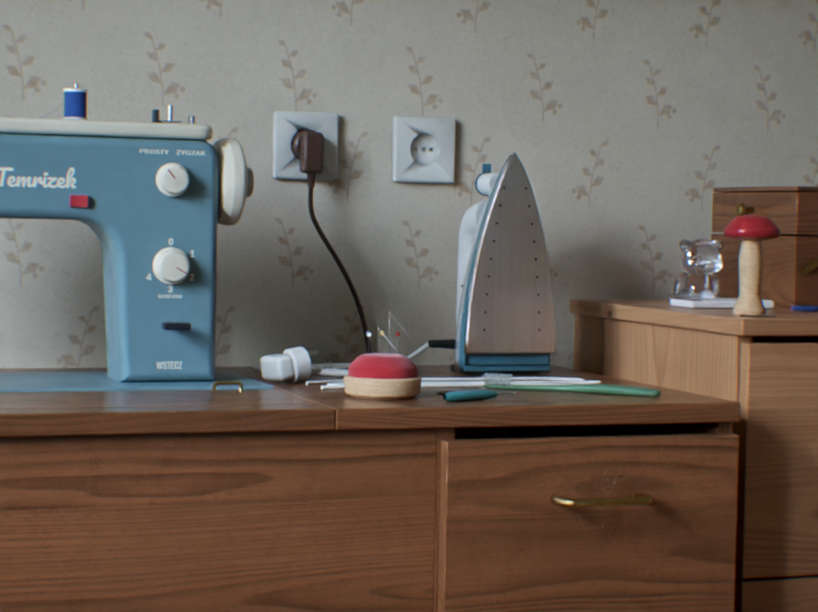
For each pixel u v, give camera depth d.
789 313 2.069
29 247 2.113
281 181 2.210
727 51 2.404
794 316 2.003
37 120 1.862
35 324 2.119
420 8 2.258
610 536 1.816
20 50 2.098
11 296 2.109
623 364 2.200
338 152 2.232
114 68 2.135
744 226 2.017
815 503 1.972
